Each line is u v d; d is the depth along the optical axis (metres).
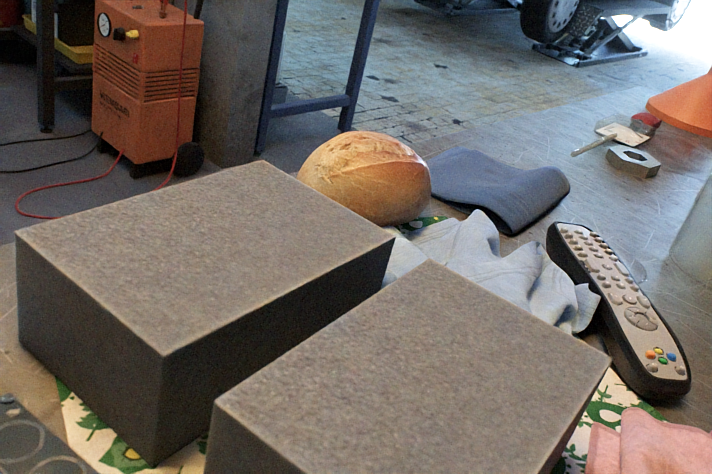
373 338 0.377
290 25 4.658
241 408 0.313
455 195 0.729
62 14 2.698
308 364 0.348
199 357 0.357
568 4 4.933
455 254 0.588
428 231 0.664
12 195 2.204
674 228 0.806
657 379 0.504
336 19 5.077
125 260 0.389
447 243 0.623
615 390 0.519
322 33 4.663
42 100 2.532
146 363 0.343
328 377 0.343
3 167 2.336
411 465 0.306
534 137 0.975
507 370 0.379
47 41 2.433
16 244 0.392
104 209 0.428
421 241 0.644
